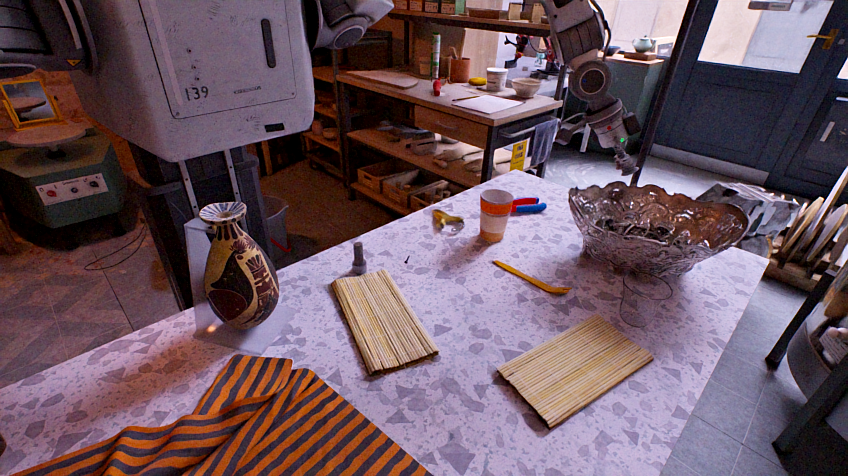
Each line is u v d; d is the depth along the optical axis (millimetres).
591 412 585
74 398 574
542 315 755
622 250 800
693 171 3447
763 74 2984
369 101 2988
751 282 866
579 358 660
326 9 719
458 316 745
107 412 558
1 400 568
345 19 726
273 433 538
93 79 524
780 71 2921
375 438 537
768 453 1331
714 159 3384
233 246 602
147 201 785
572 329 712
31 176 1917
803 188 3050
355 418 561
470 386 615
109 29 491
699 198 1834
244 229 934
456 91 2093
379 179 2516
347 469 502
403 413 573
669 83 924
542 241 977
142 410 562
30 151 2177
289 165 3248
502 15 1942
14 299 1824
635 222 1075
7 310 1764
